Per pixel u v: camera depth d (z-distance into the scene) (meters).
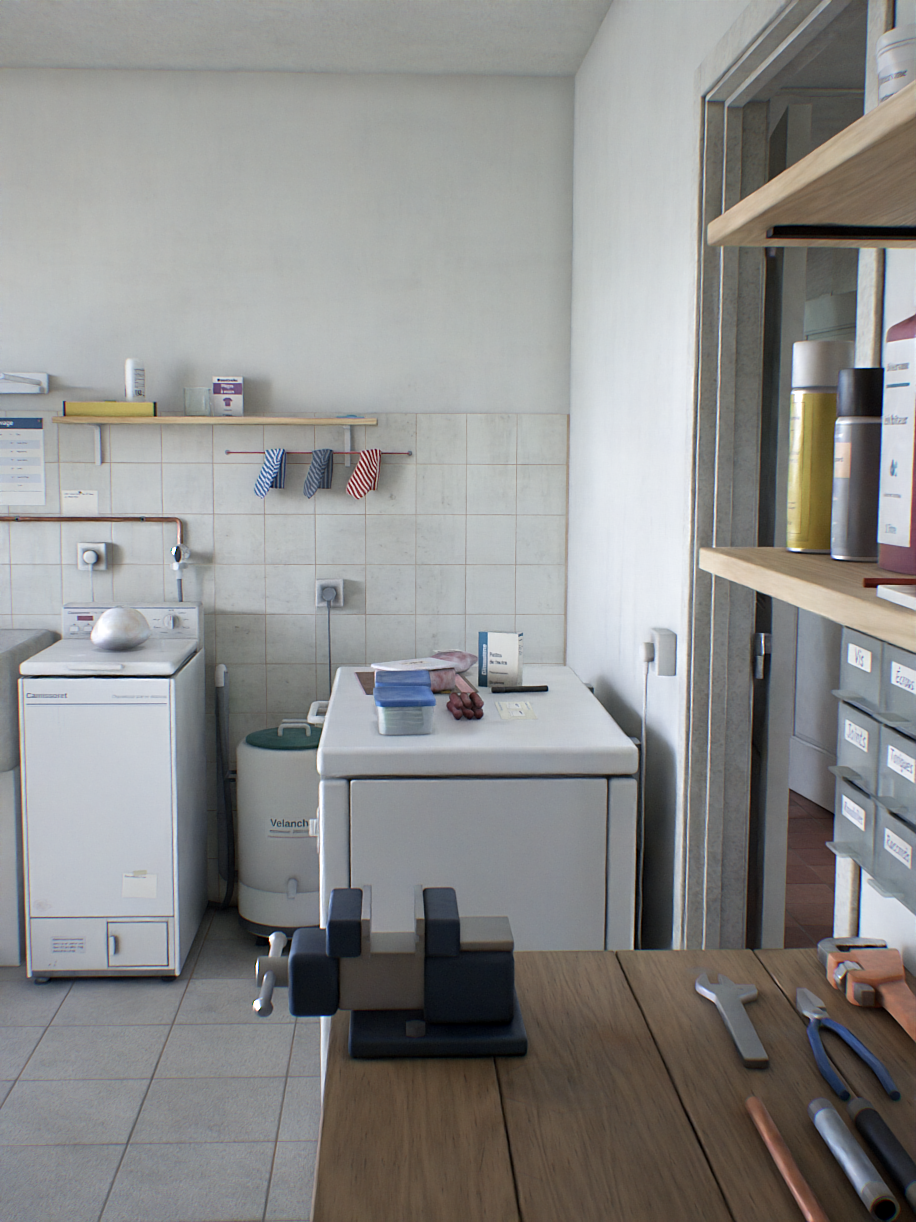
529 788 2.675
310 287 4.220
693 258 2.492
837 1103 1.182
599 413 3.690
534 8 3.528
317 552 4.304
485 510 4.311
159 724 3.697
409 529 4.308
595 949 2.717
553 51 3.910
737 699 2.559
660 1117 1.155
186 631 4.167
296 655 4.338
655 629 2.753
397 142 4.183
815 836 5.249
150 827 3.727
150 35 3.777
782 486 2.521
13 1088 3.161
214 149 4.163
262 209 4.188
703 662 2.549
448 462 4.290
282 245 4.203
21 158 4.143
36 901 3.737
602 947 2.717
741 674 2.554
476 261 4.232
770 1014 1.367
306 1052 3.356
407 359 4.257
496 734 2.782
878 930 1.584
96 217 4.171
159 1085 3.179
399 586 4.327
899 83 1.073
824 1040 1.307
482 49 3.894
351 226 4.205
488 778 2.680
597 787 2.680
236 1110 3.062
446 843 2.680
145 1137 2.940
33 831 3.715
